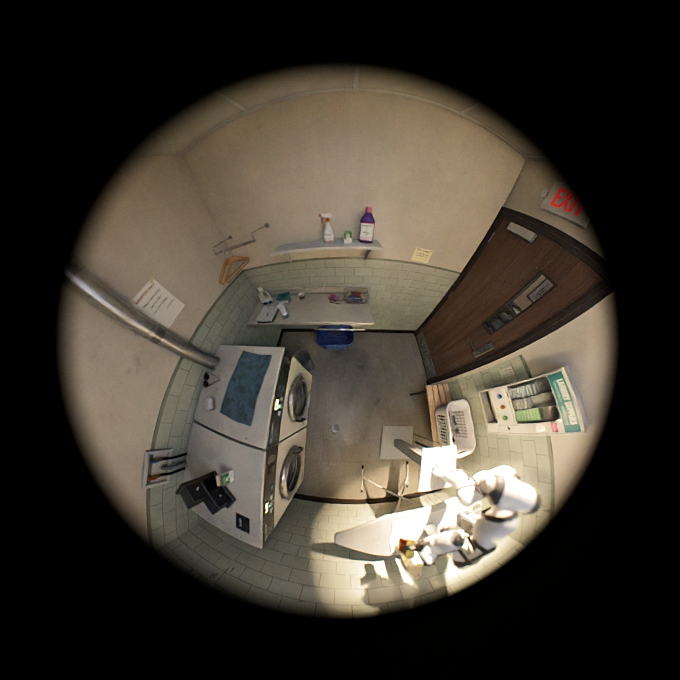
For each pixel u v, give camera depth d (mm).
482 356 777
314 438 1340
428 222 640
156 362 368
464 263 846
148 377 311
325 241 787
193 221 426
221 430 526
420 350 1886
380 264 1054
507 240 386
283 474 583
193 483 232
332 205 636
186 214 355
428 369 1636
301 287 1351
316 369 1845
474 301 847
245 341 1244
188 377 578
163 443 289
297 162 370
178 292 488
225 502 263
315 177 464
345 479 1049
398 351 1936
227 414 579
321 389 1685
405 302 1466
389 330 2068
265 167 363
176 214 294
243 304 1176
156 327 335
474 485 233
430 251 847
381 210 640
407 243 834
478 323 824
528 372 358
